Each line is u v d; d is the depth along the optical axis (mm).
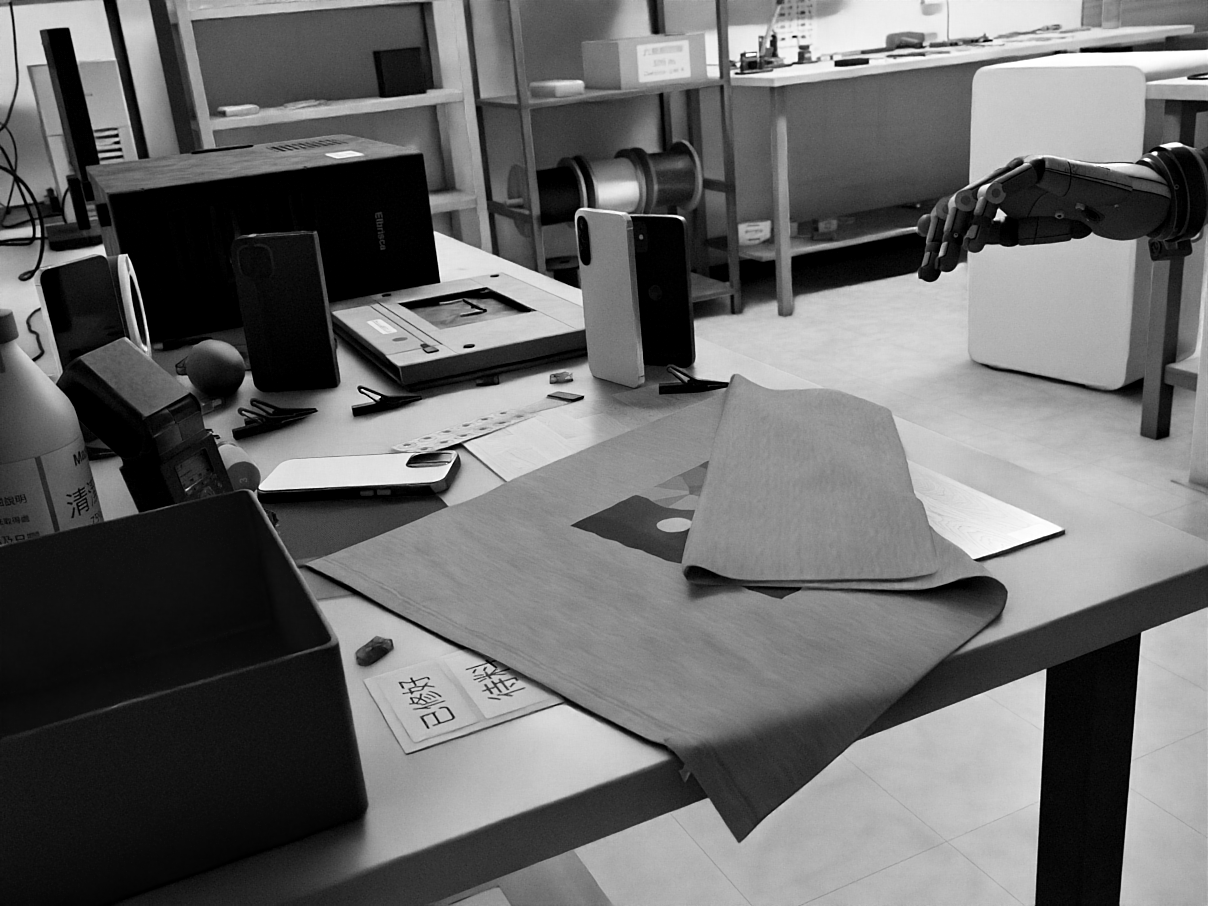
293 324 1183
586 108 4579
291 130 4140
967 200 804
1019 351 3562
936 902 1582
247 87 4040
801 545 756
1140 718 1924
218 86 4001
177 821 509
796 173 5063
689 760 570
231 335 1457
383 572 783
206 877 520
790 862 1678
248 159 1627
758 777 579
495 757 585
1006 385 3506
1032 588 698
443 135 4333
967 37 5191
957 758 1867
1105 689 746
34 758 475
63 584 673
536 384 1160
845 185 5186
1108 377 3352
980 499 814
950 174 5412
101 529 674
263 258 1164
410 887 527
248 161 1602
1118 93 3102
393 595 752
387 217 1532
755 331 4292
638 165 4352
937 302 4454
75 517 756
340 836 538
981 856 1656
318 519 886
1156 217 799
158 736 495
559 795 553
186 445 813
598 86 4285
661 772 571
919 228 875
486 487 919
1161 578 696
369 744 605
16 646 672
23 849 483
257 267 1162
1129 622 690
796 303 4619
